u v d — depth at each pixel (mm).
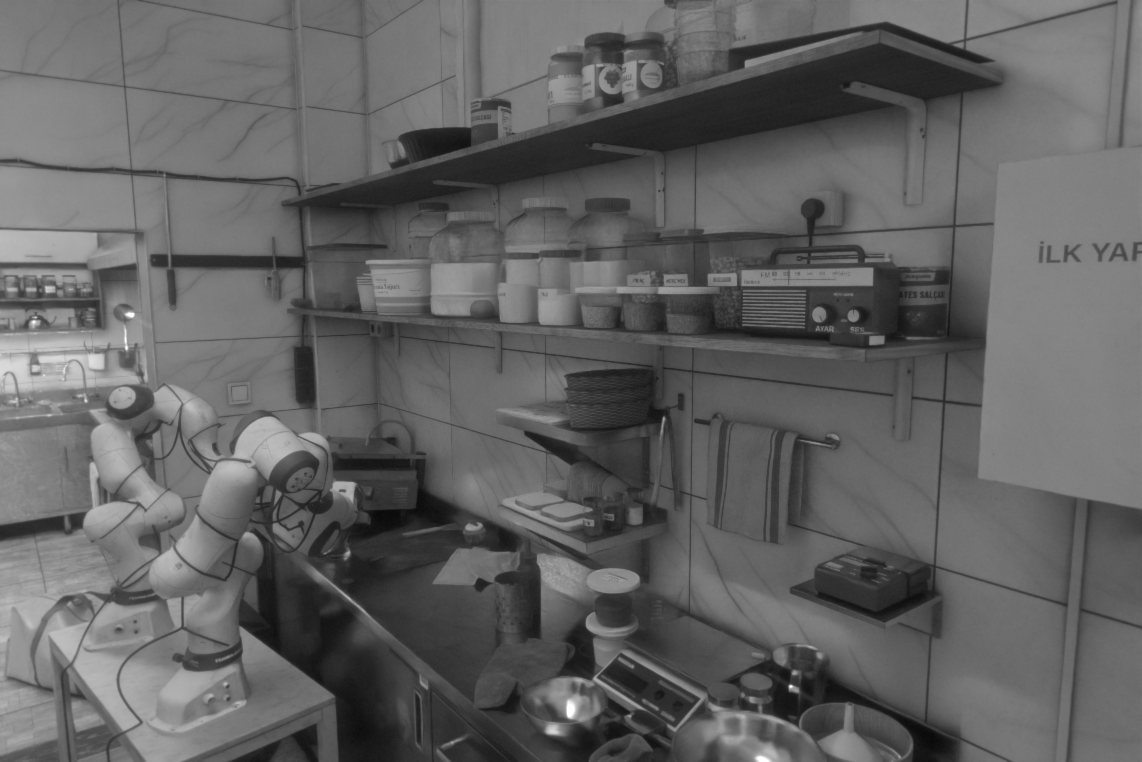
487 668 1724
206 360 2925
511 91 2407
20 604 3388
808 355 1126
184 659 1740
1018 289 1071
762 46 1195
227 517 1652
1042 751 1252
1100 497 1013
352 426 3234
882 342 1093
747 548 1716
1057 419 1046
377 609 2047
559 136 1621
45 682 3246
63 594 4310
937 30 1288
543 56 2253
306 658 2712
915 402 1374
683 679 1540
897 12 1340
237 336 2985
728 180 1670
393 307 2308
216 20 2830
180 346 2866
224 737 1662
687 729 1344
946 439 1334
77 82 2592
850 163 1436
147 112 2725
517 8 2336
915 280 1207
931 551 1373
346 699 2307
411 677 1906
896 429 1395
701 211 1740
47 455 5232
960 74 1153
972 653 1330
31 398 5601
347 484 2138
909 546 1406
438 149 2029
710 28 1751
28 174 2536
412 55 2784
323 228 3077
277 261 3035
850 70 1128
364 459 2755
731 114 1418
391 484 2807
